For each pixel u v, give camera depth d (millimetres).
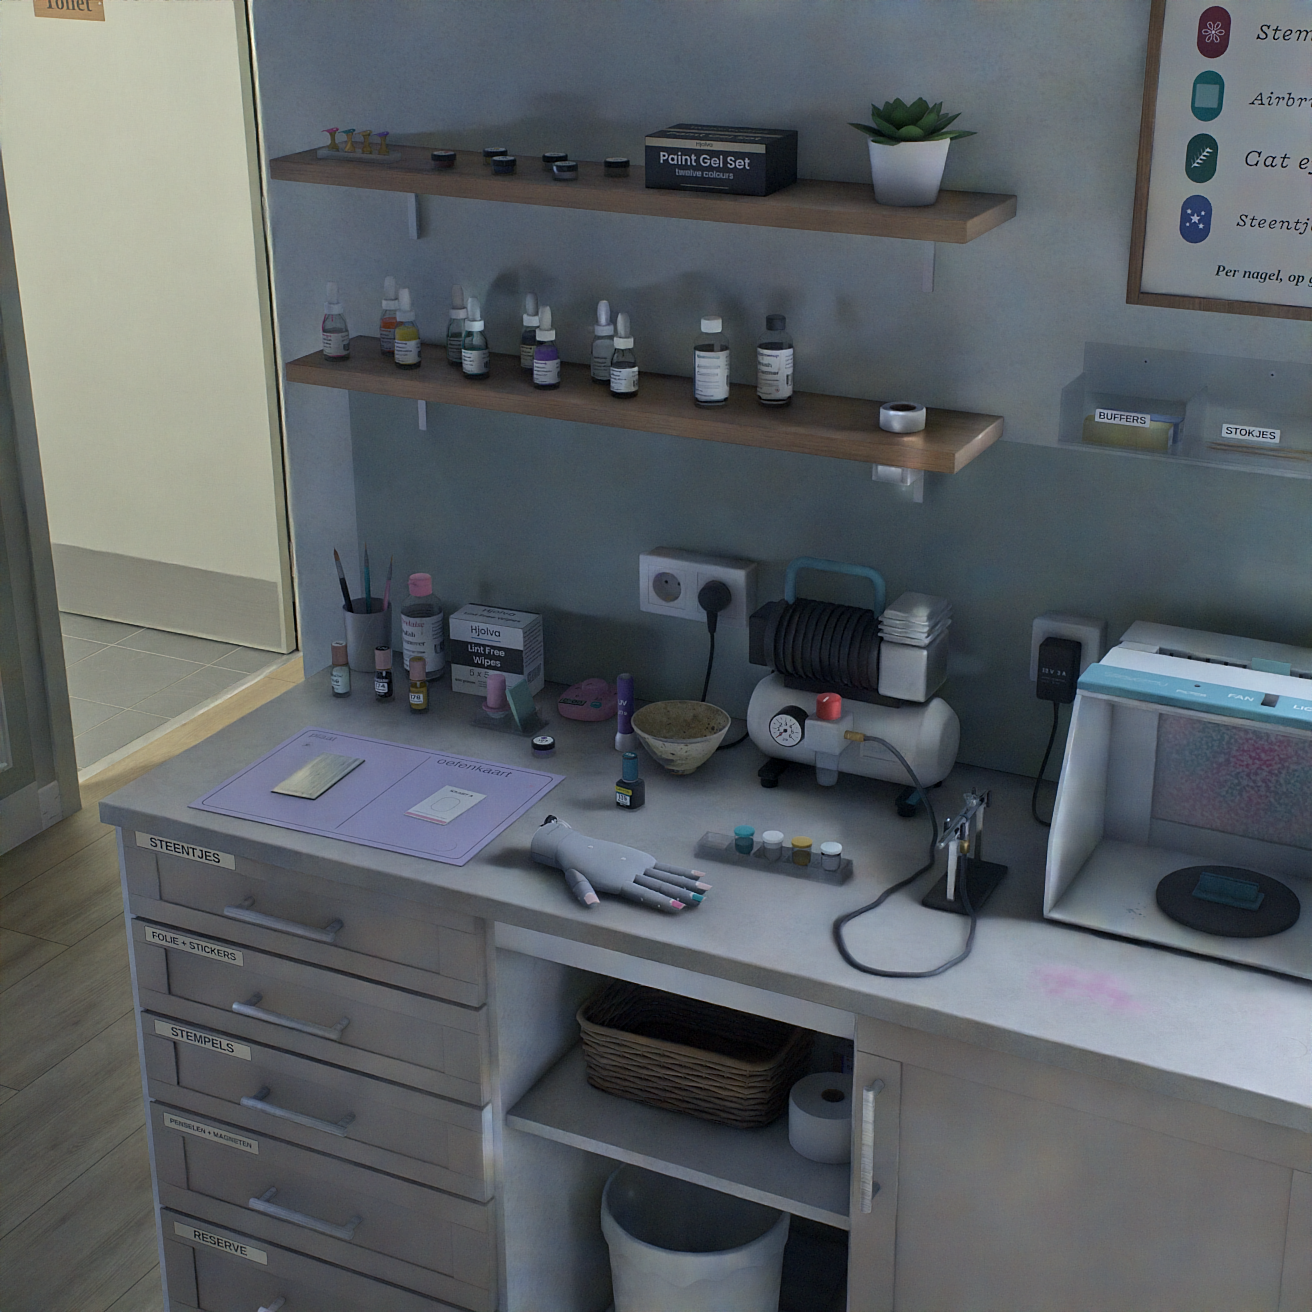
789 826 2577
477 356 2707
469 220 2803
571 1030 2716
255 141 4984
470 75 2730
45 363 5442
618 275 2730
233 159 4982
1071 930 2347
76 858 4438
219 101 4945
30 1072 3720
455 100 2752
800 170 2571
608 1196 2731
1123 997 2221
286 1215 2728
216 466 5317
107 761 4860
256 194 5017
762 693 2653
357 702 2927
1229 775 2435
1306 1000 2217
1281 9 2259
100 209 5199
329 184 2677
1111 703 2326
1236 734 2415
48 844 4497
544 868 2483
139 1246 3285
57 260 5311
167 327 5234
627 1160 2528
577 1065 2685
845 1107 2496
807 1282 2969
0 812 4430
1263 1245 2144
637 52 2615
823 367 2644
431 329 2887
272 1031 2679
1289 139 2298
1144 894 2399
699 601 2756
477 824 2583
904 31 2458
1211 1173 2143
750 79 2561
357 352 2851
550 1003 2650
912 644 2536
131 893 2710
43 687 4491
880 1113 2298
